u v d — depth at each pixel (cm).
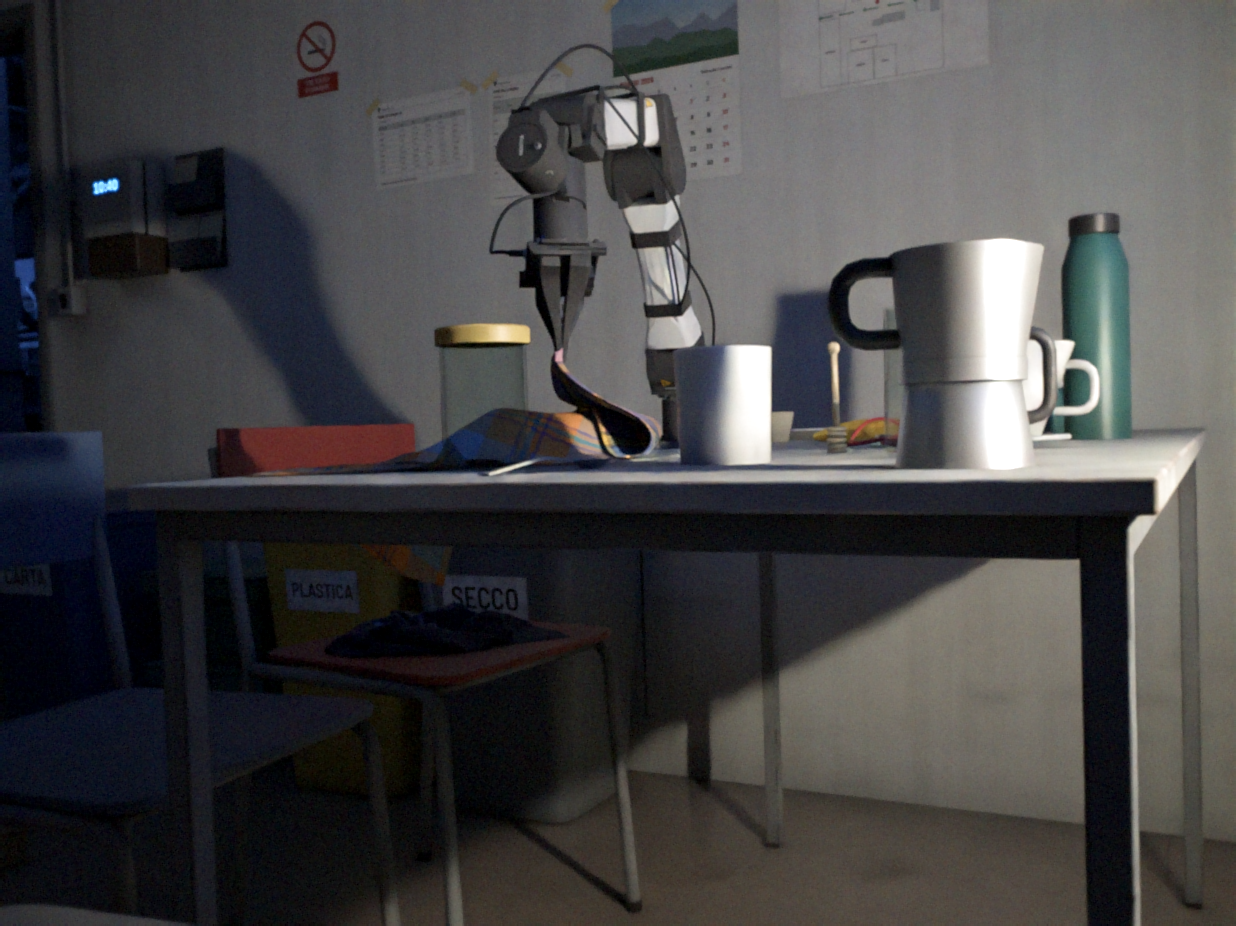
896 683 237.7
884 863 205.9
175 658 93.7
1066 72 217.8
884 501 65.2
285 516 87.7
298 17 301.9
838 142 238.3
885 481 65.2
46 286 350.9
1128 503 59.5
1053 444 121.3
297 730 129.3
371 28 291.3
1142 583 215.7
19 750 124.7
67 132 341.1
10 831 216.7
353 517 84.7
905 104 231.7
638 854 214.1
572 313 120.5
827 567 243.3
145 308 332.3
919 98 230.4
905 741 237.3
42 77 348.0
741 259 249.0
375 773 142.4
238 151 313.5
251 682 176.1
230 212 315.8
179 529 92.9
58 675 295.5
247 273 313.9
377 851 142.7
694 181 253.2
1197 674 181.4
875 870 202.8
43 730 133.1
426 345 287.8
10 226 494.0
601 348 265.5
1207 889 190.2
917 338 75.4
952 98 227.5
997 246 73.1
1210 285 208.4
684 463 97.2
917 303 75.1
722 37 248.7
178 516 92.9
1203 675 211.7
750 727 252.8
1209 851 206.4
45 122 348.3
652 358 157.6
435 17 282.4
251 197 312.1
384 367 294.1
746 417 94.9
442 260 284.5
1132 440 126.5
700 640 257.3
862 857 209.0
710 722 257.1
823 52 238.8
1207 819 212.4
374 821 142.5
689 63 252.4
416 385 289.8
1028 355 107.2
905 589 236.0
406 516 82.5
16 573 298.5
